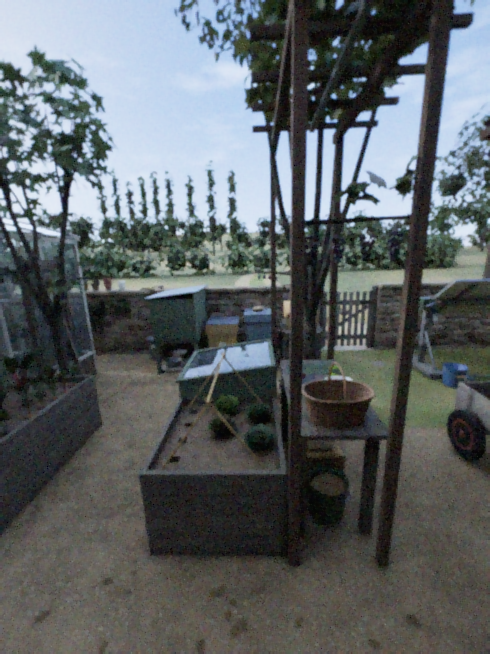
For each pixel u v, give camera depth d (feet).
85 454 8.303
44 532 5.936
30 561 5.361
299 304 3.991
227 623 4.364
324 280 8.544
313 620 4.369
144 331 16.889
